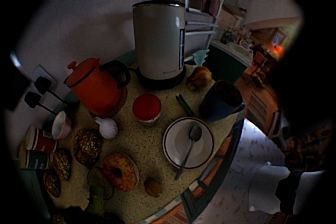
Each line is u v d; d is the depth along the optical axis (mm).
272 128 933
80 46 134
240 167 156
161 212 549
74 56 137
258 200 71
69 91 183
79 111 209
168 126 205
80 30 101
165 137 179
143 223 432
